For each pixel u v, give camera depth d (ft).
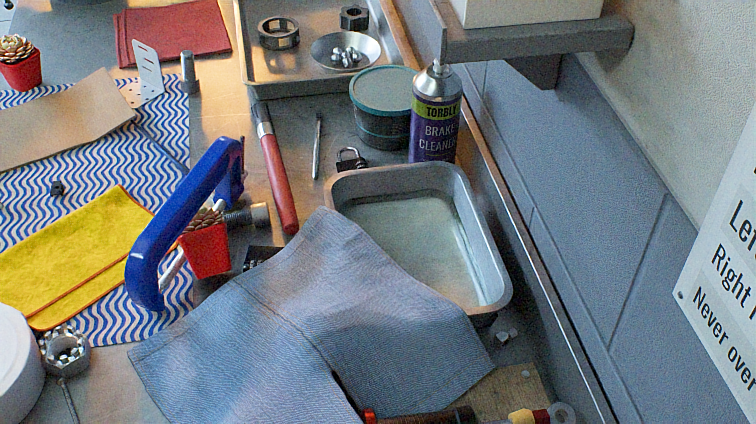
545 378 2.685
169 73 4.028
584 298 2.430
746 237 1.541
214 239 2.863
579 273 2.446
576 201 2.401
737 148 1.535
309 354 2.447
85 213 3.183
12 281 2.942
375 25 4.393
